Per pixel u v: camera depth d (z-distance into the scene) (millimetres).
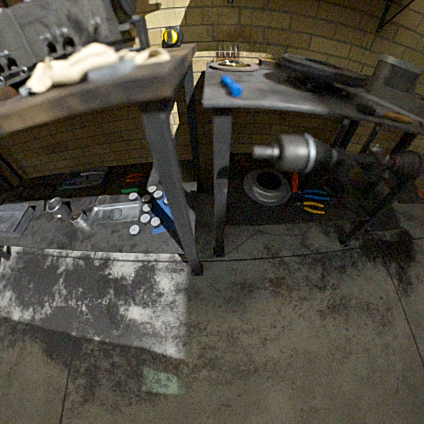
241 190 851
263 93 354
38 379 518
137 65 251
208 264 942
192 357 666
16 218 790
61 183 942
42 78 224
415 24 416
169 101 285
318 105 332
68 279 848
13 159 913
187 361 654
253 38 570
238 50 613
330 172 951
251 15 497
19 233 704
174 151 342
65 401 487
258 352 677
